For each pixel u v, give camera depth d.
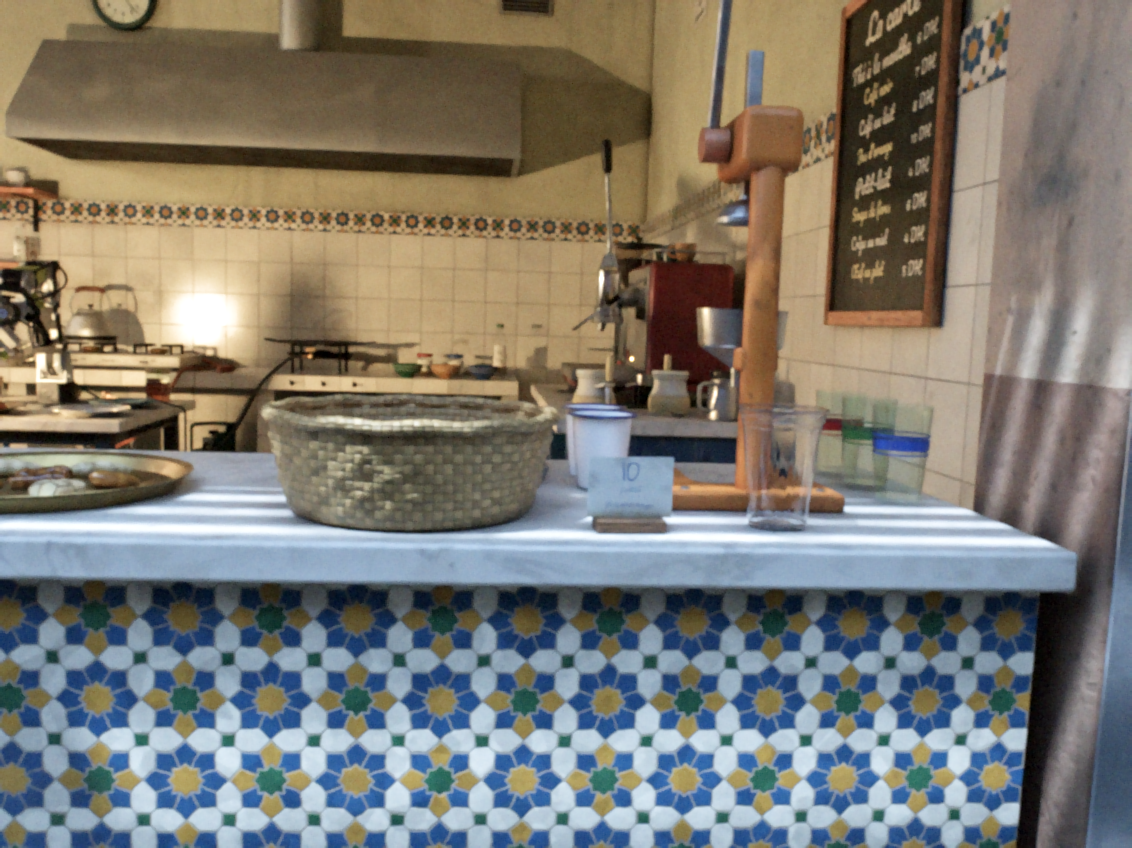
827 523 1.059
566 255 4.704
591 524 1.013
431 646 0.944
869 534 1.009
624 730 0.968
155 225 4.545
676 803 0.981
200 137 3.955
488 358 4.731
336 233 4.612
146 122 3.933
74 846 0.940
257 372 4.295
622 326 3.364
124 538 0.885
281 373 4.281
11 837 0.934
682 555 0.922
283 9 4.304
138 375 4.119
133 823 0.941
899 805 1.000
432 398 1.194
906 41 1.734
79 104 3.954
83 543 0.879
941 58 1.580
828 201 2.165
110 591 0.915
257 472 1.268
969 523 1.085
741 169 1.100
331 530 0.944
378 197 4.617
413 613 0.939
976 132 1.508
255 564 0.893
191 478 1.206
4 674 0.916
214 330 4.619
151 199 4.540
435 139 4.026
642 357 2.866
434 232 4.643
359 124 4.012
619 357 3.379
